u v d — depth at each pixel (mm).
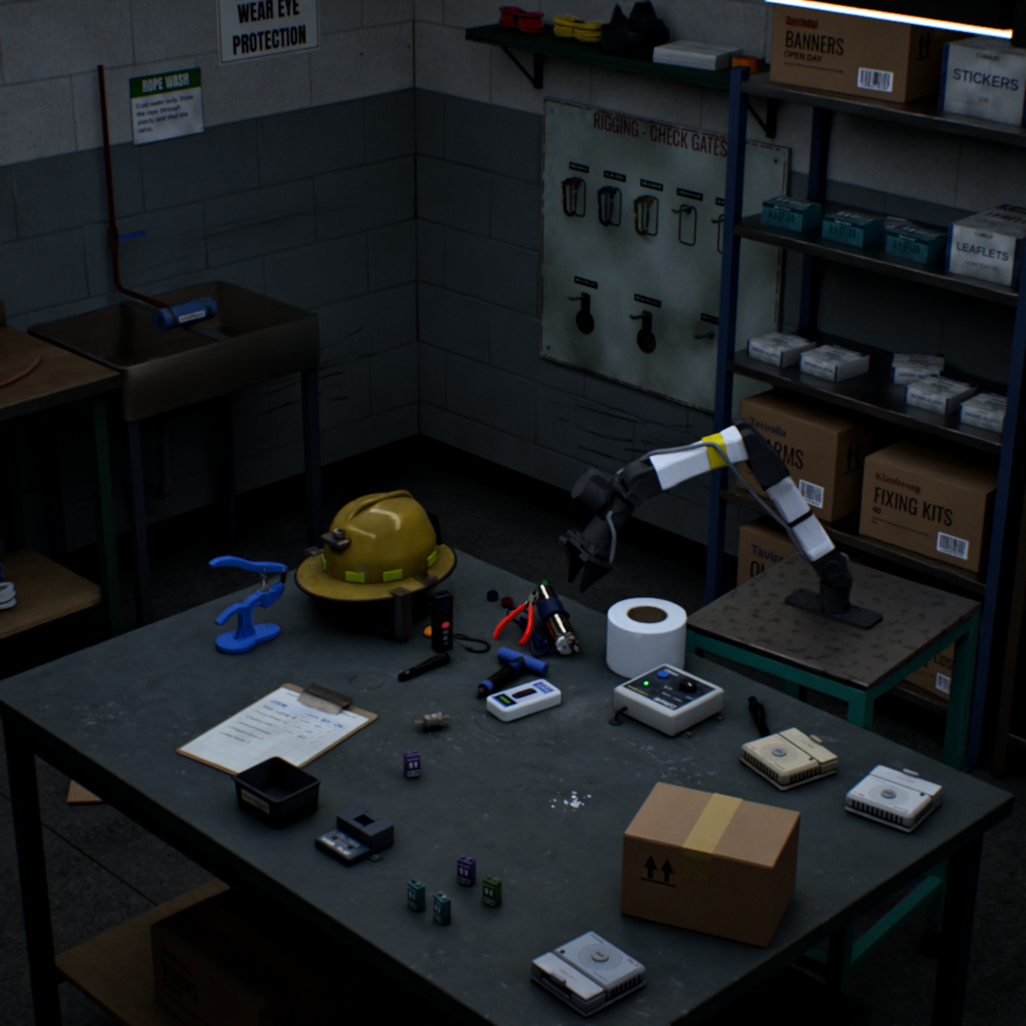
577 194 6238
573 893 3234
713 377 6038
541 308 6499
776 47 5116
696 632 4069
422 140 6725
